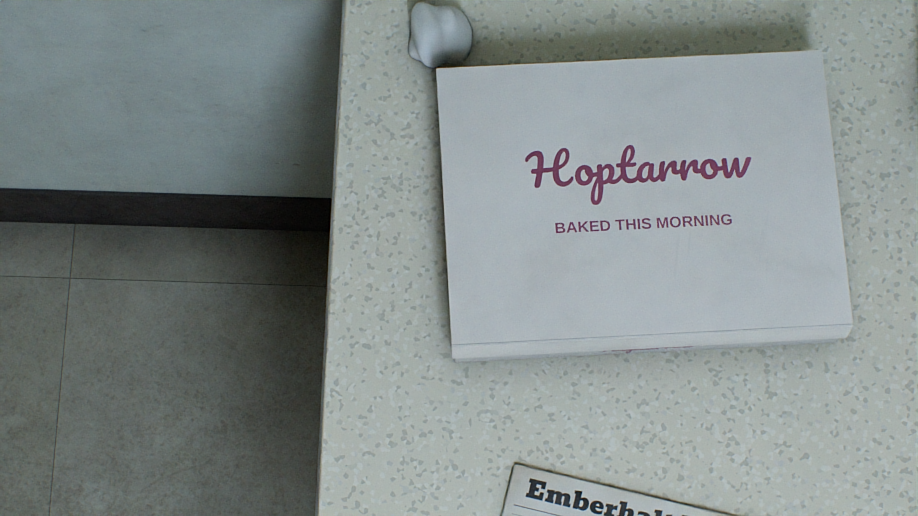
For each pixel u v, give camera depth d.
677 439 1.731
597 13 1.841
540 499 1.709
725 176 1.732
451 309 1.697
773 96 1.754
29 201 2.492
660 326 1.695
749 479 1.722
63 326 2.523
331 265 1.772
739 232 1.719
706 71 1.760
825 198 1.728
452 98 1.750
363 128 1.807
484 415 1.735
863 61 1.831
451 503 1.713
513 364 1.748
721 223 1.721
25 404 2.494
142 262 2.548
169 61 2.119
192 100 2.210
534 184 1.728
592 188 1.728
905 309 1.766
